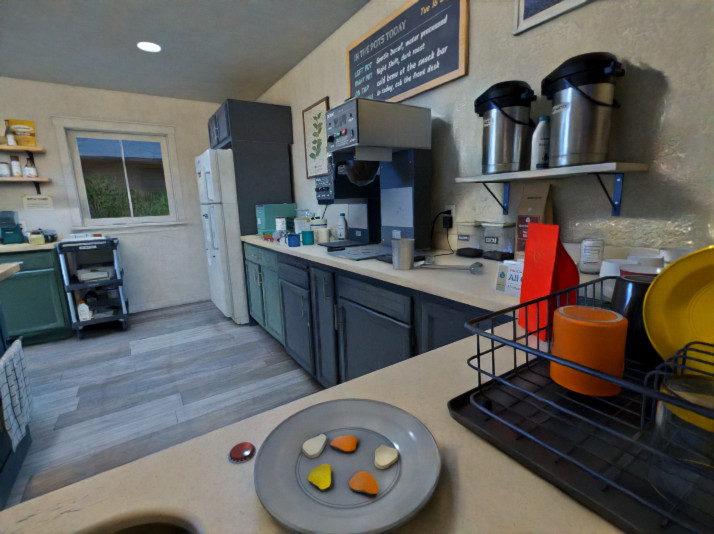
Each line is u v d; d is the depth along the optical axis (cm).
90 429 192.4
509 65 149.0
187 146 412.1
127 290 397.9
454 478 35.3
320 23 244.1
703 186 104.4
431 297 120.5
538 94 140.4
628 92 116.3
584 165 107.6
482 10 156.3
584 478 34.5
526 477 35.2
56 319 321.1
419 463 35.4
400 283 128.1
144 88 364.2
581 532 29.4
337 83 262.6
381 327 146.6
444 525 30.4
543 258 66.8
